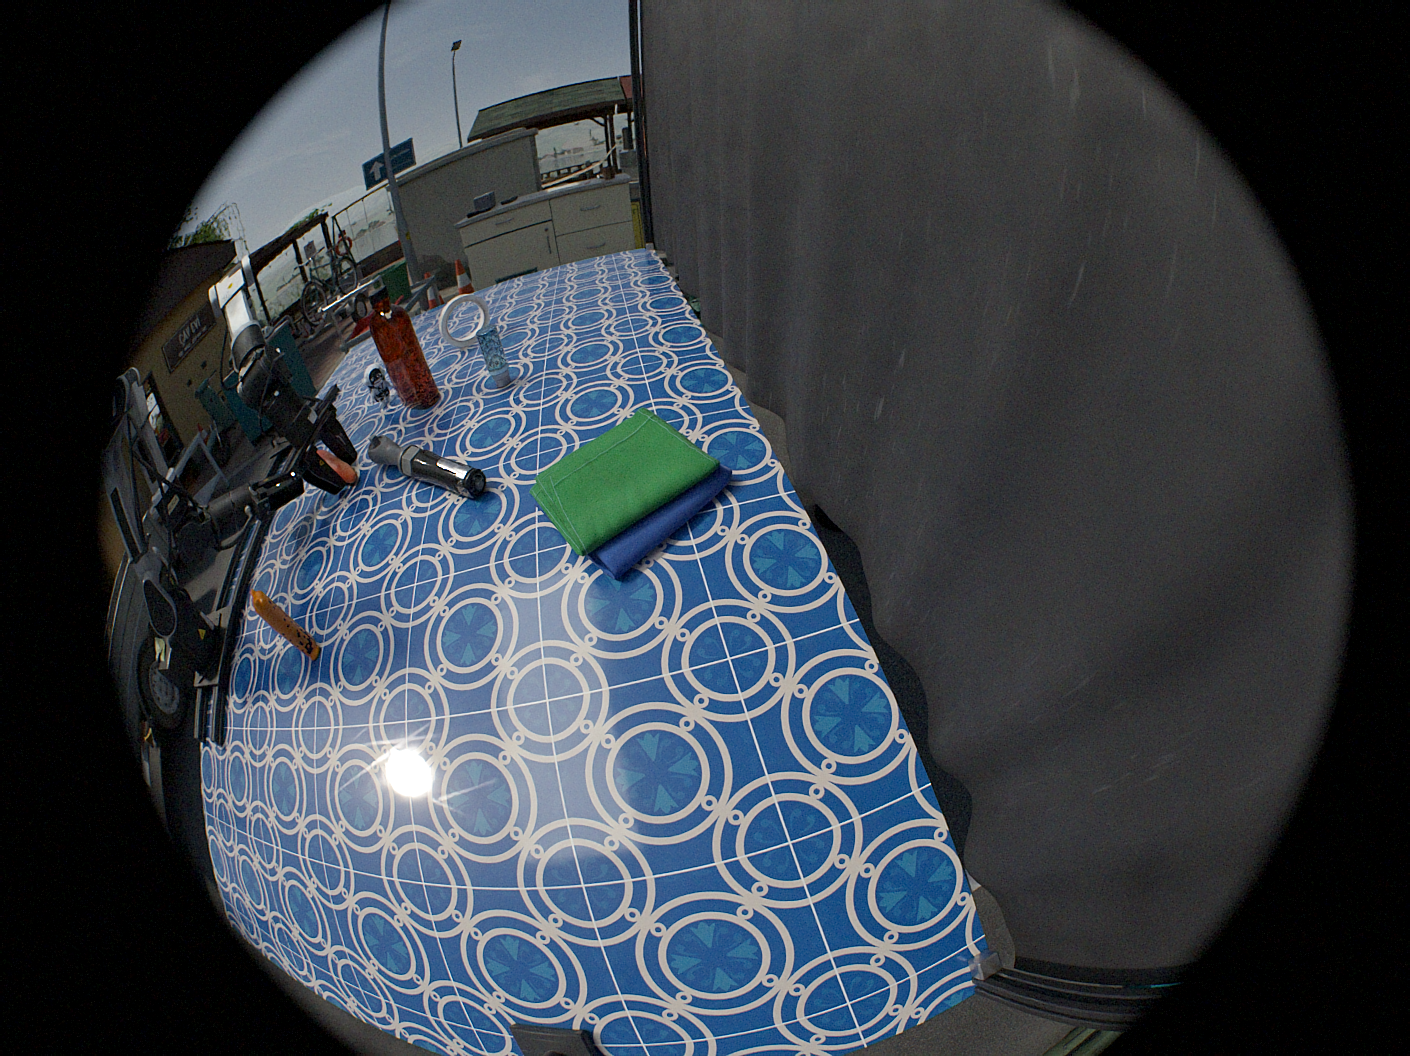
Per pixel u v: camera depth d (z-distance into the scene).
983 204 0.123
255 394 0.277
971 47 0.064
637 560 0.365
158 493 0.128
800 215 0.273
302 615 0.330
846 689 0.303
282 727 0.244
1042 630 0.161
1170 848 0.059
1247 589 0.054
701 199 0.468
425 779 0.249
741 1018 0.152
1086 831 0.113
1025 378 0.139
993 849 0.185
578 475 0.402
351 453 0.469
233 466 2.245
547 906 0.202
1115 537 0.115
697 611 0.345
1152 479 0.093
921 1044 0.450
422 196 2.885
